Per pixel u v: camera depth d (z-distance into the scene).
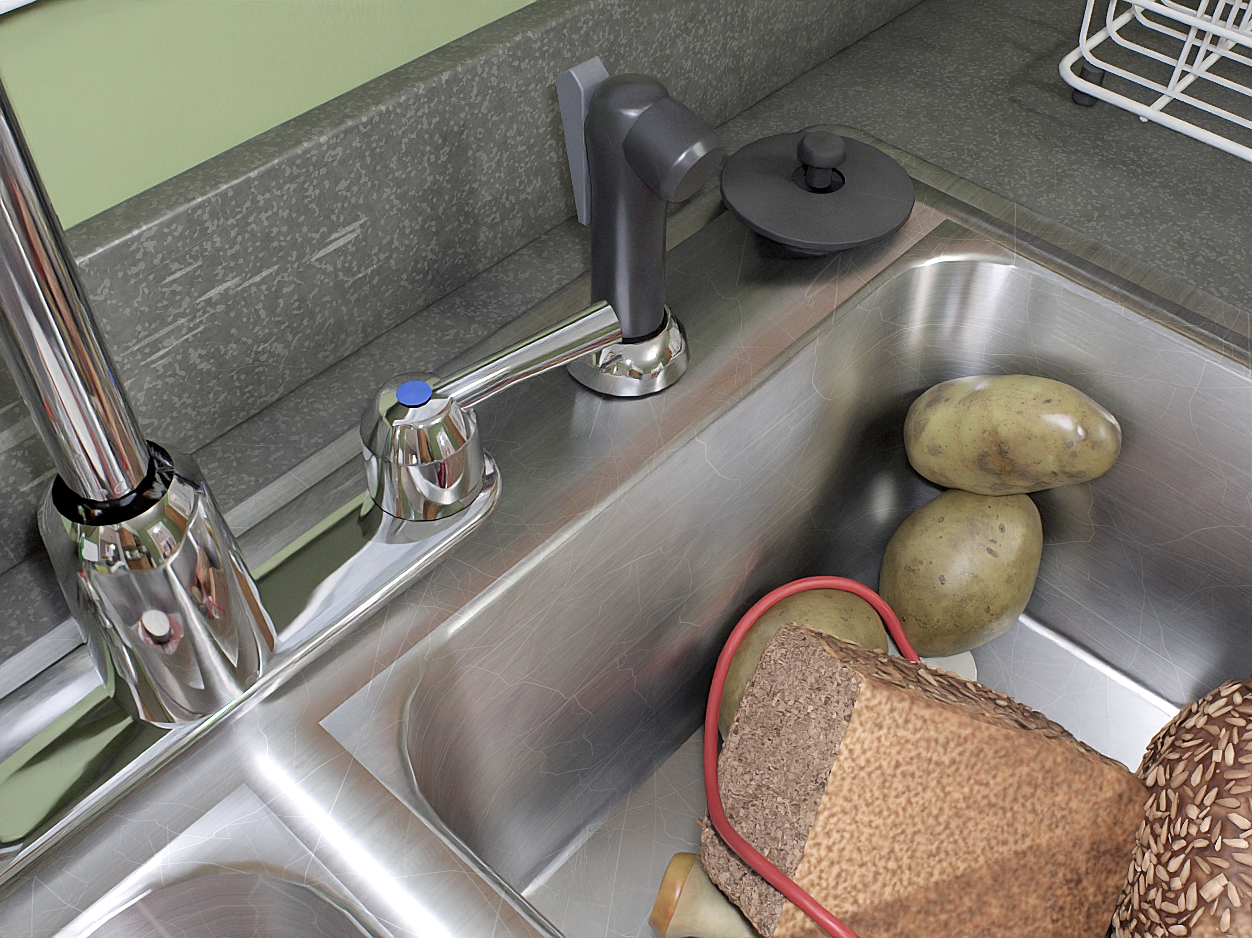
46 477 0.406
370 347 0.496
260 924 0.367
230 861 0.345
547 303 0.510
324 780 0.362
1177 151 0.605
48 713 0.364
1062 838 0.465
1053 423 0.524
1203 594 0.560
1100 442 0.519
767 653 0.518
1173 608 0.576
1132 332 0.517
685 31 0.547
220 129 0.412
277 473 0.448
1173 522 0.552
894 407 0.596
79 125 0.372
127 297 0.394
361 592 0.396
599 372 0.471
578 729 0.507
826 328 0.508
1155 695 0.609
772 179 0.545
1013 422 0.532
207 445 0.457
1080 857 0.468
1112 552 0.584
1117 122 0.622
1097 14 0.702
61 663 0.376
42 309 0.266
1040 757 0.459
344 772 0.364
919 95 0.636
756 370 0.487
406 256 0.485
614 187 0.418
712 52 0.571
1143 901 0.456
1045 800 0.461
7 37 0.341
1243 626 0.554
